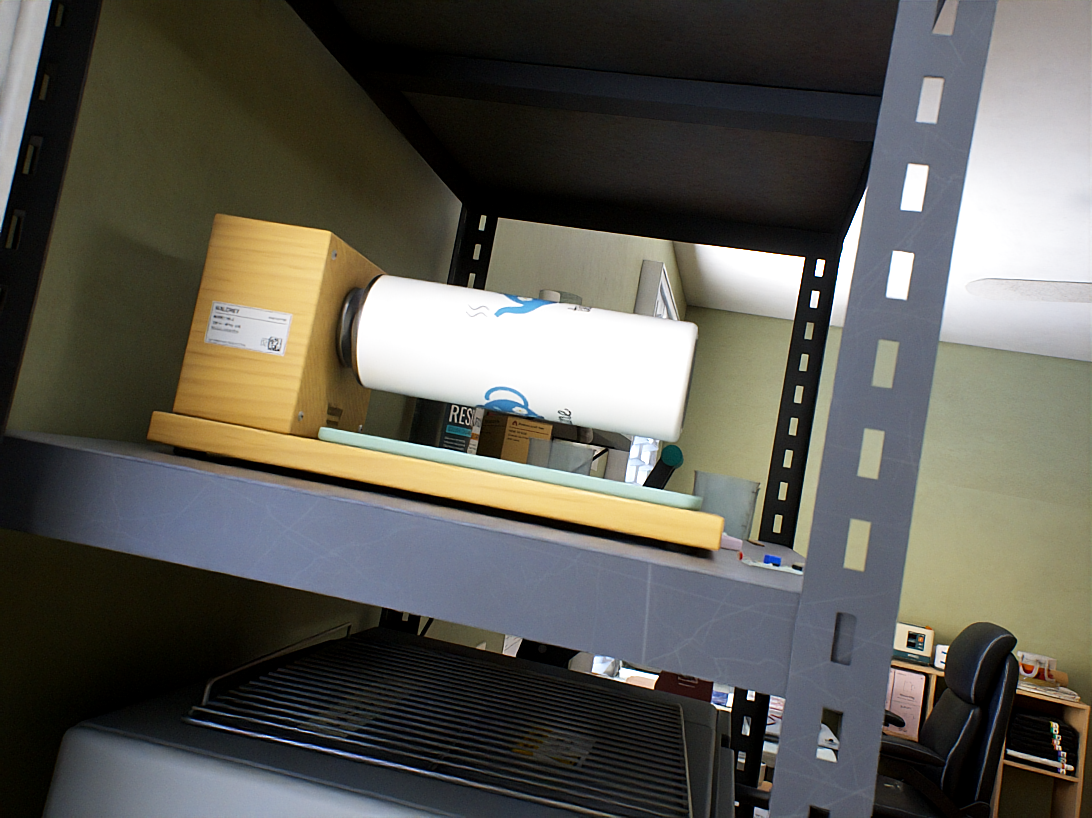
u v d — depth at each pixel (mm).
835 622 412
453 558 445
